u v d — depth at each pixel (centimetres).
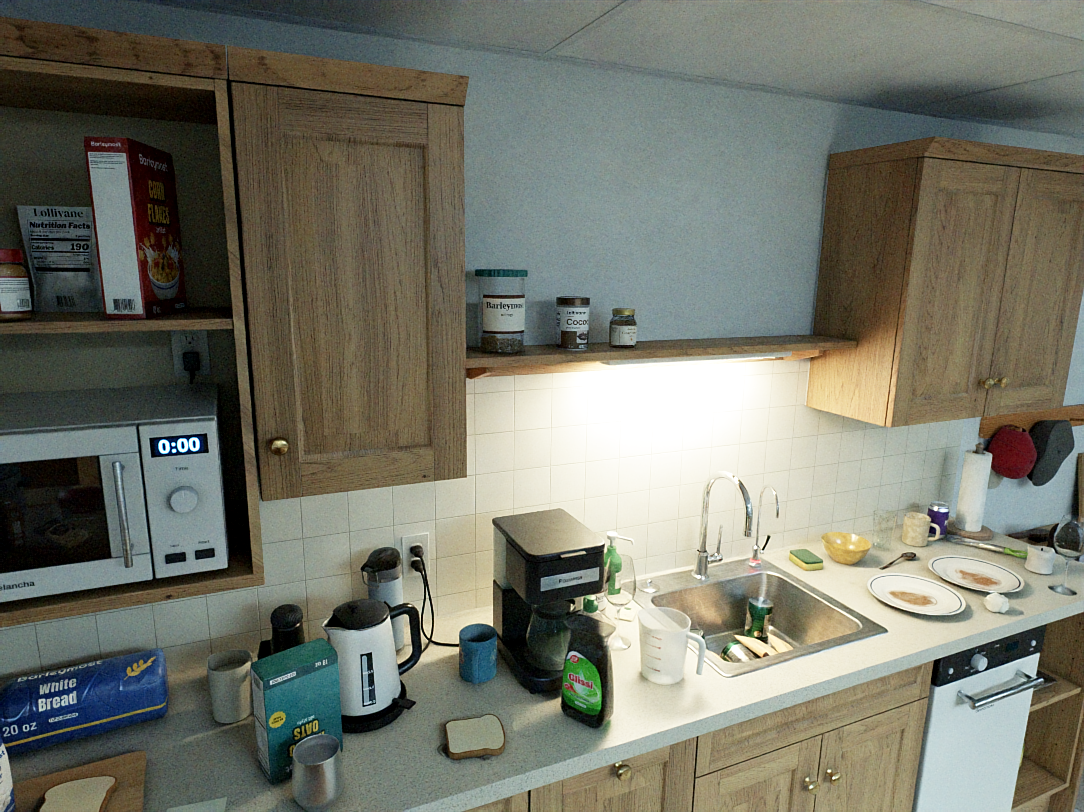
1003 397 210.9
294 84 115.3
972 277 194.4
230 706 139.0
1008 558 225.6
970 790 198.7
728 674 158.8
